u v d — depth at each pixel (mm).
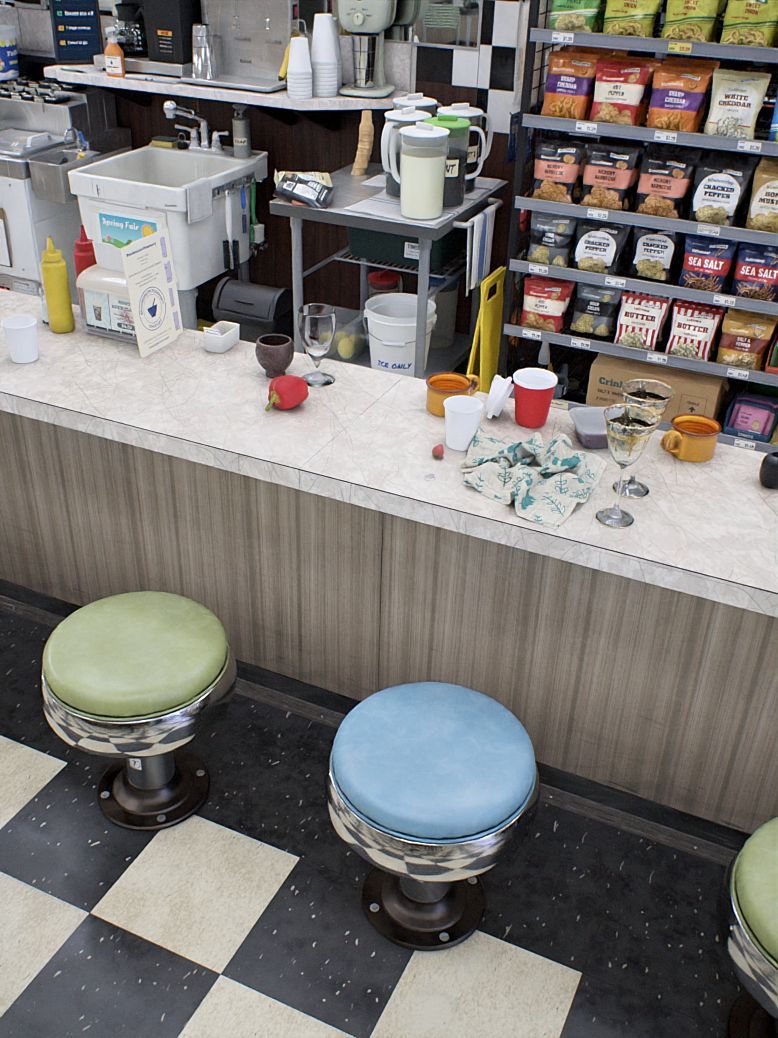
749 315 3293
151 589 2635
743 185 3047
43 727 2519
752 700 2024
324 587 2373
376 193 3585
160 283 2521
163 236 2510
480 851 1790
